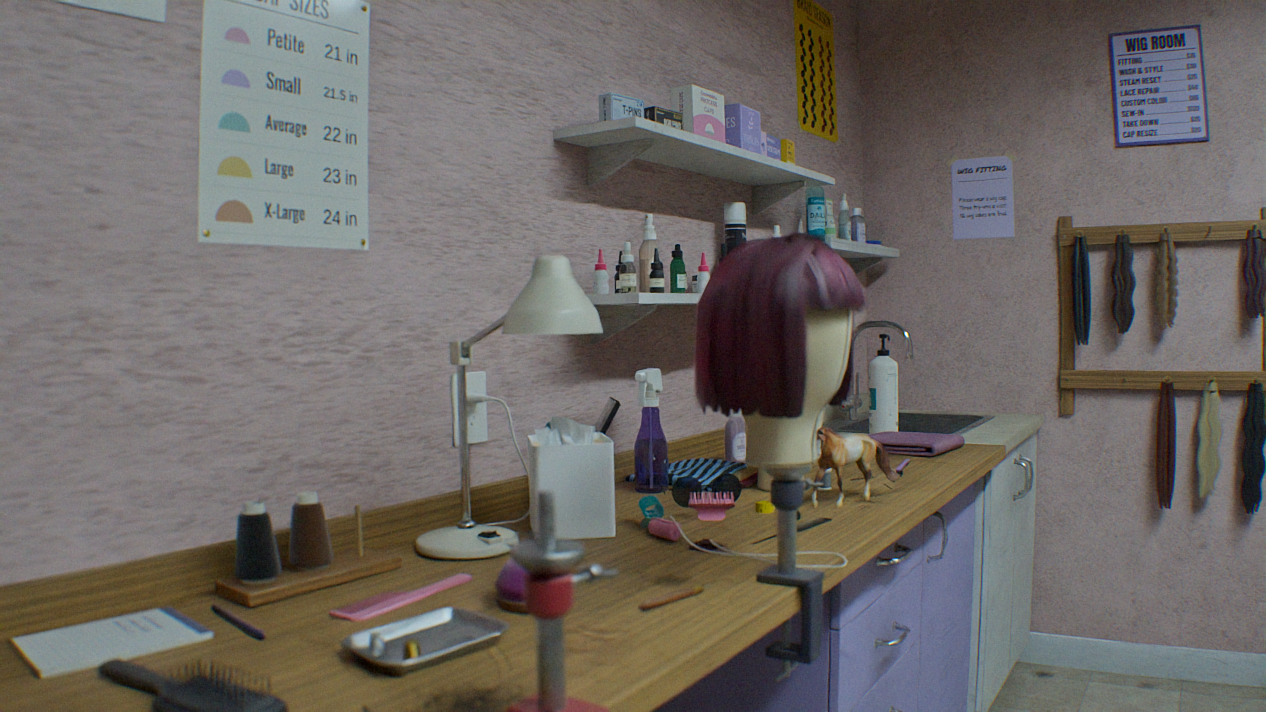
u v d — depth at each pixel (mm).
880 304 3262
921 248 3170
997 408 3032
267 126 1247
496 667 909
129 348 1076
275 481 1260
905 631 1718
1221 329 2614
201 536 1157
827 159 2993
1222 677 2588
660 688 888
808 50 2872
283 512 1270
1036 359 2954
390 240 1447
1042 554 2948
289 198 1282
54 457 989
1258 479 2487
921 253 3171
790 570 1192
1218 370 2621
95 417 1036
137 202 1084
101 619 1003
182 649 925
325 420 1338
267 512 1139
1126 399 2788
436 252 1533
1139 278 2756
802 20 2839
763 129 2588
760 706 1603
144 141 1090
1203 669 2624
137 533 1078
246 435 1222
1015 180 2975
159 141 1108
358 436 1390
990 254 3033
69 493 1003
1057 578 2918
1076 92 2845
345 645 916
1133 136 2738
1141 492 2762
